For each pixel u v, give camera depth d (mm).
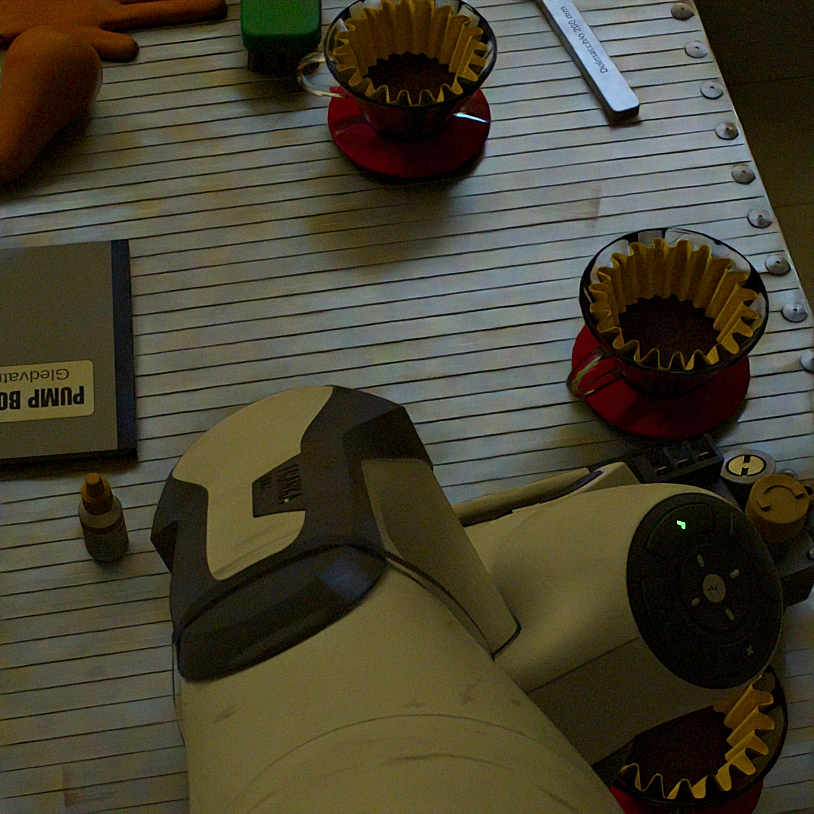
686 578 672
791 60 2528
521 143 1396
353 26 1349
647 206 1363
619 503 693
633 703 671
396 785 396
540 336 1299
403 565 525
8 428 1240
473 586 685
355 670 482
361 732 438
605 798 441
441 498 696
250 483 618
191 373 1280
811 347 1296
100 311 1293
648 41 1455
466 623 675
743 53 2534
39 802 1110
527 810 393
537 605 701
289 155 1387
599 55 1431
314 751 436
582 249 1341
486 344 1295
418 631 497
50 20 1448
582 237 1347
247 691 493
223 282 1322
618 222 1356
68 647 1166
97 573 1194
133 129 1399
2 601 1183
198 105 1413
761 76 2511
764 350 1294
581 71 1434
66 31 1440
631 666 665
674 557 672
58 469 1236
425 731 432
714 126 1407
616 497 702
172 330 1299
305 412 675
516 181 1376
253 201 1362
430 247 1341
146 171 1378
